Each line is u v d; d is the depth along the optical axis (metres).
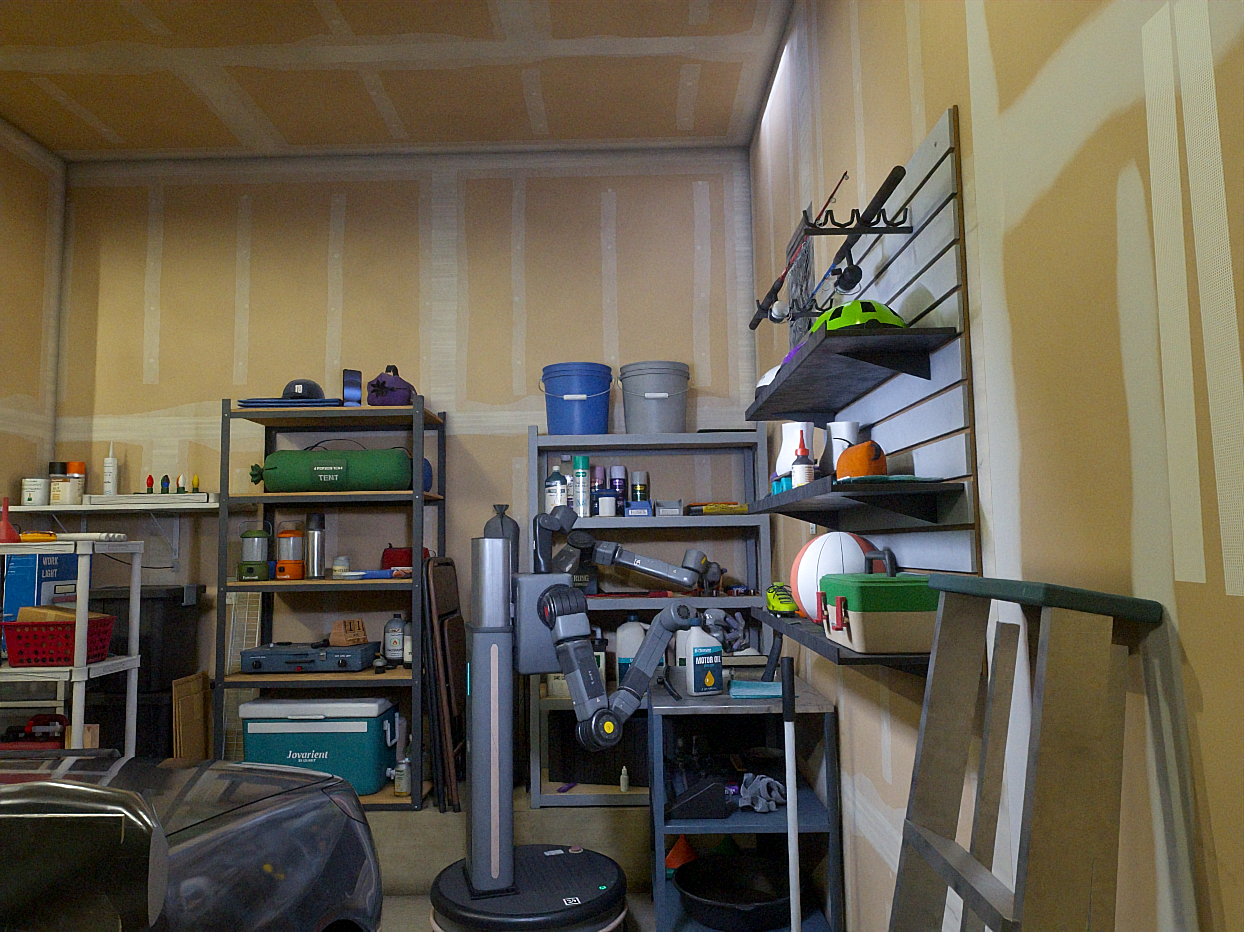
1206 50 0.833
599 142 3.774
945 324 1.477
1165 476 0.909
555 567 3.050
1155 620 0.913
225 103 3.396
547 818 3.162
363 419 3.581
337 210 3.845
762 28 2.958
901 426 1.722
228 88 3.286
